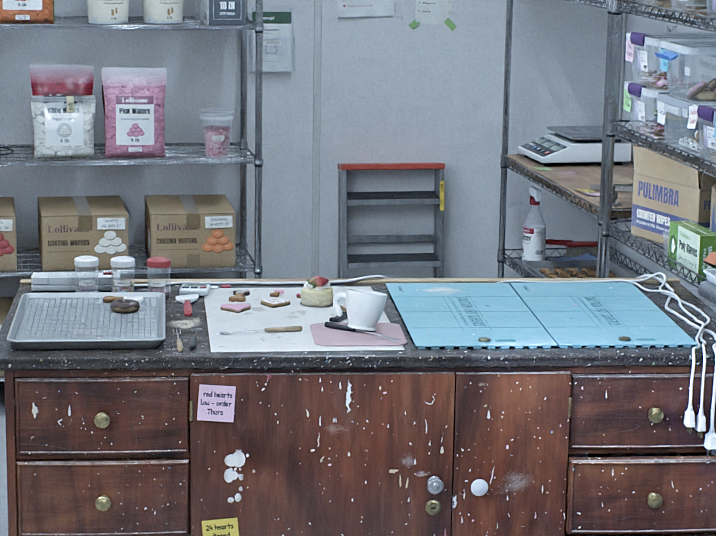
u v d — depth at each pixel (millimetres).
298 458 3864
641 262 6726
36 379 3790
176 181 6745
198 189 6766
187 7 6621
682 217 5322
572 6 6882
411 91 6837
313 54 6740
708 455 3907
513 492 3921
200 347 3853
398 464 3886
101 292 4242
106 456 3853
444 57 6833
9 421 3811
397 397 3855
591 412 3911
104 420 3784
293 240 6872
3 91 6563
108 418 3790
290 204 6841
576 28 6903
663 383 3907
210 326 4035
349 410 3852
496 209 6992
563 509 3939
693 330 4077
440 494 3908
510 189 6986
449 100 6870
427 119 6870
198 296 4294
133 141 6261
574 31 6904
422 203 6814
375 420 3861
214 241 6340
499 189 6978
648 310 4227
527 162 6607
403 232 6944
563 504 3937
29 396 3798
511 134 6942
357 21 6745
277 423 3844
